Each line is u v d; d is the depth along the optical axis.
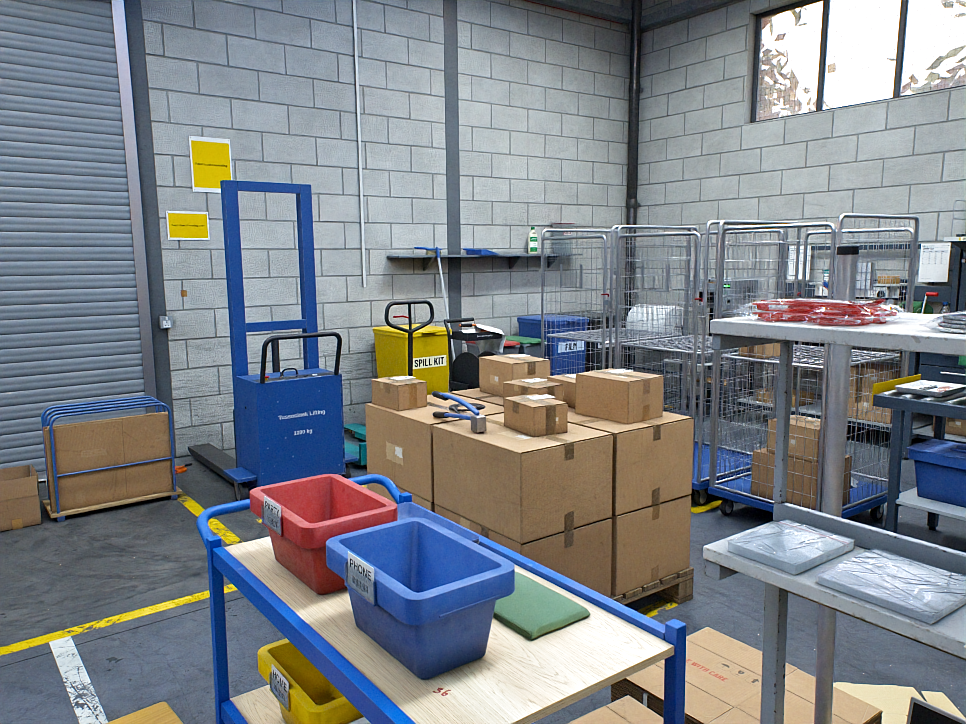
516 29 7.320
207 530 1.687
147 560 3.908
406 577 1.374
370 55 6.454
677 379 8.229
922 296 6.117
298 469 4.757
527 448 2.785
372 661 1.198
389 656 1.212
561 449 2.838
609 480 3.015
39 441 5.264
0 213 4.992
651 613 3.273
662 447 3.179
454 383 5.668
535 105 7.559
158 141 5.548
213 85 5.730
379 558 1.343
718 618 3.229
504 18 7.223
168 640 3.098
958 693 2.701
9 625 3.257
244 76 5.857
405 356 6.256
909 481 5.118
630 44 8.128
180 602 3.431
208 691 2.735
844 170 6.587
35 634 3.175
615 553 3.085
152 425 4.756
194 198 5.735
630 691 2.052
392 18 6.537
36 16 4.998
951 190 5.952
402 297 6.896
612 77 8.132
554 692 1.109
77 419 5.387
